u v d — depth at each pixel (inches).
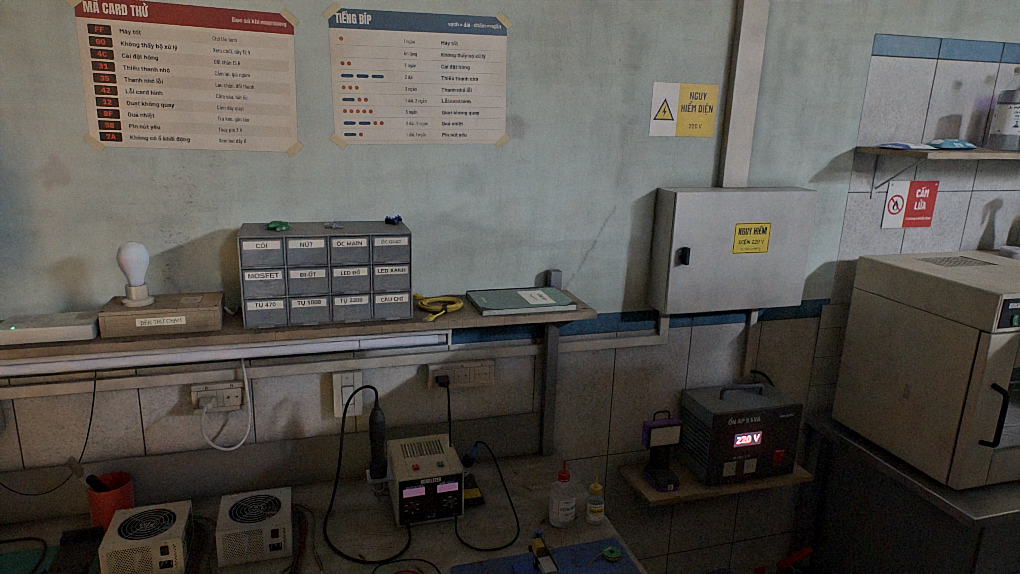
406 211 65.90
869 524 82.28
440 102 64.15
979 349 66.50
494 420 73.81
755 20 70.49
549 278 71.12
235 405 64.54
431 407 72.17
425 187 65.85
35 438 61.23
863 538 83.29
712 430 75.20
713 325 80.46
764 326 82.78
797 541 92.25
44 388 59.79
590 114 68.99
